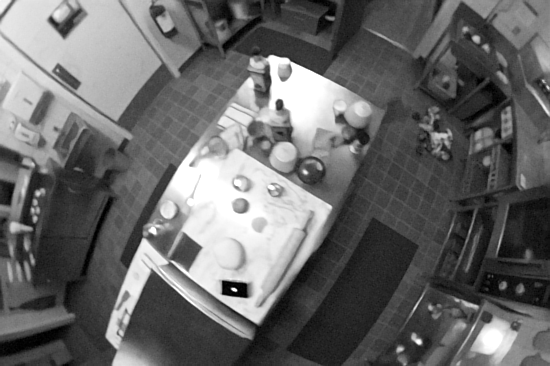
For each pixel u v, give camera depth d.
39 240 0.754
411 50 2.201
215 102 1.977
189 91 2.023
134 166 1.826
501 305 0.679
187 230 0.789
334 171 0.872
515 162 0.912
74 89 0.974
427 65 1.999
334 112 0.938
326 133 0.908
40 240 0.766
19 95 0.408
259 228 0.781
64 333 1.182
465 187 1.575
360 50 2.157
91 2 0.635
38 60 0.491
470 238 1.206
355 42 2.193
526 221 0.800
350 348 1.412
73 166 1.044
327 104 0.948
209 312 0.633
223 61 2.116
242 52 2.141
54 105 0.816
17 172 1.795
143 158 1.845
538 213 0.698
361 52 2.148
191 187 0.858
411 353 1.200
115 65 1.266
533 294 0.385
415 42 2.254
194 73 2.086
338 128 0.919
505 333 0.595
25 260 0.676
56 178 0.878
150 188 1.769
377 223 1.689
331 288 1.565
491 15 0.924
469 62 1.250
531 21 0.565
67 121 1.008
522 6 0.536
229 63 2.105
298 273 1.602
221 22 1.746
